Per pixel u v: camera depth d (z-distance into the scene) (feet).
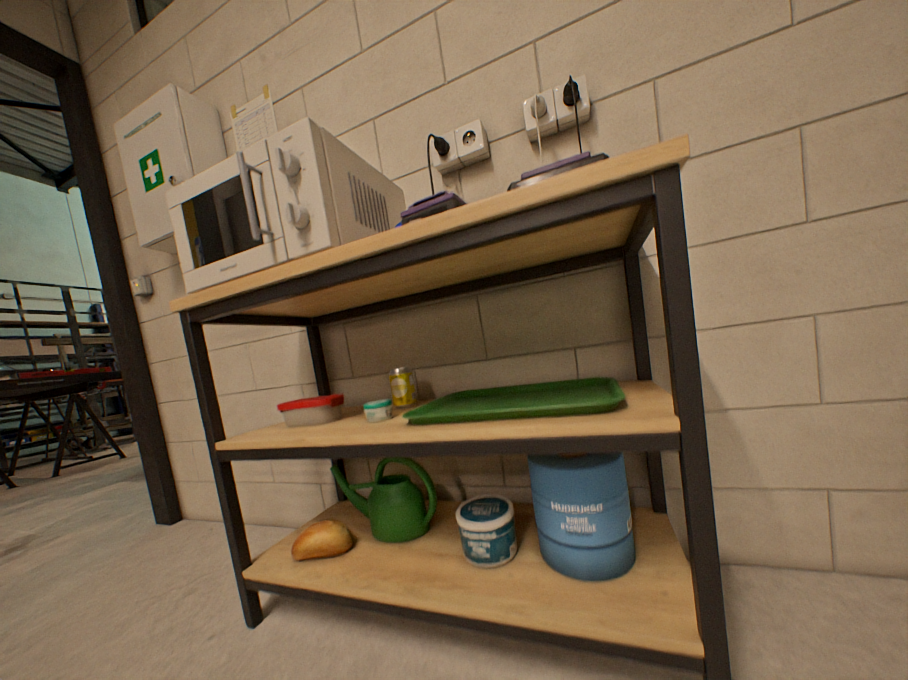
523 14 2.684
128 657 2.603
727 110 2.306
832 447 2.327
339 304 3.159
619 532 1.992
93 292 20.969
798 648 1.926
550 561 2.163
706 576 1.466
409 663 2.196
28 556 4.751
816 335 2.294
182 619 2.949
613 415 1.648
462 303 3.171
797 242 2.261
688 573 1.956
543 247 2.242
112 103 4.650
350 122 3.360
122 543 4.720
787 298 2.315
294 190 2.053
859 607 2.122
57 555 4.642
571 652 2.106
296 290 2.107
